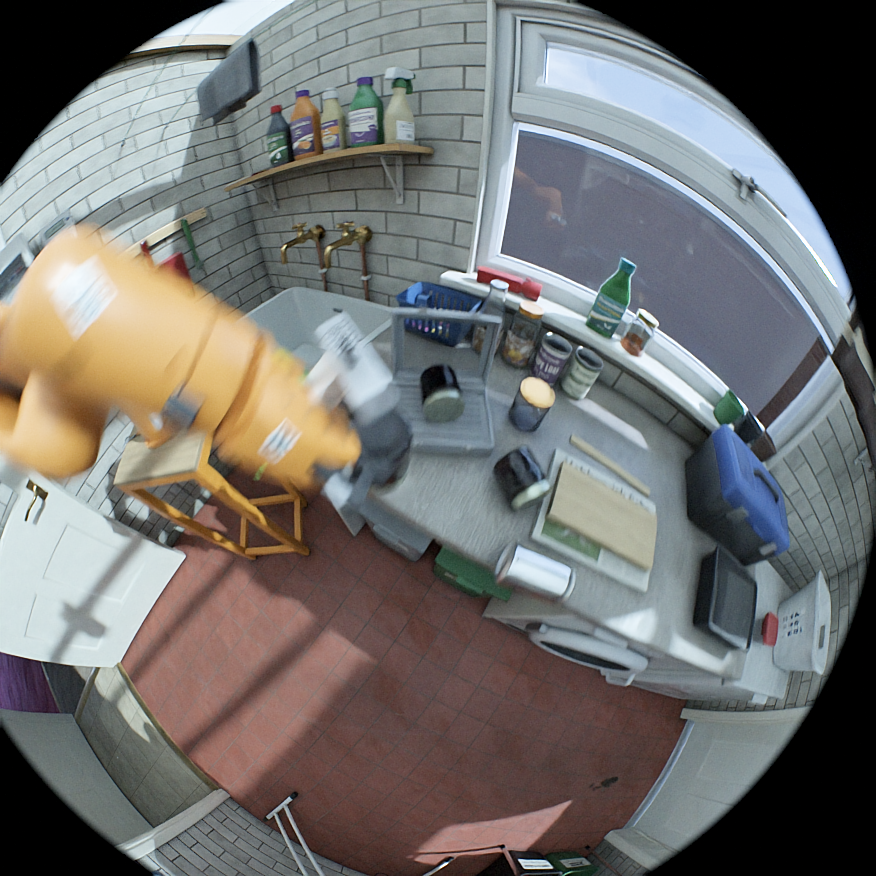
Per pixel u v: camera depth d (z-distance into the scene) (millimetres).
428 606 1138
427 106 276
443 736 789
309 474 184
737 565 262
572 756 613
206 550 1241
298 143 387
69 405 73
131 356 70
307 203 661
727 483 285
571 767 570
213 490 580
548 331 632
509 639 1032
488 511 438
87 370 56
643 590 328
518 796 524
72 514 508
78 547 547
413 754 738
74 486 576
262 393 135
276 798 510
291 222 757
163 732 581
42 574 341
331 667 977
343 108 321
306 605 1131
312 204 658
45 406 57
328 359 181
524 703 846
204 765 535
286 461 161
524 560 331
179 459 498
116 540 742
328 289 970
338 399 194
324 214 679
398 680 952
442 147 368
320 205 652
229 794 451
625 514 391
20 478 261
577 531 389
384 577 1212
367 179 520
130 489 500
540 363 557
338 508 975
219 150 437
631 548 356
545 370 556
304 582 1190
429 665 989
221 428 139
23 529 269
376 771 680
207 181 511
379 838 400
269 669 944
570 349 517
